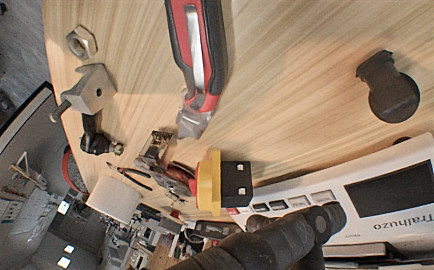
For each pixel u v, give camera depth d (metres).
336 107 0.126
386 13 0.066
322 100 0.126
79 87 0.143
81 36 0.124
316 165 0.190
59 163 2.779
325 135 0.152
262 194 0.232
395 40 0.074
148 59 0.141
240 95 0.146
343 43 0.089
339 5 0.074
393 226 0.134
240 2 0.091
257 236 0.055
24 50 1.241
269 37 0.103
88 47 0.131
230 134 0.190
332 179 0.159
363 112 0.120
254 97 0.144
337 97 0.119
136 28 0.120
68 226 7.345
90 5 0.109
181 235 0.849
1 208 1.318
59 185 3.320
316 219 0.064
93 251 7.540
